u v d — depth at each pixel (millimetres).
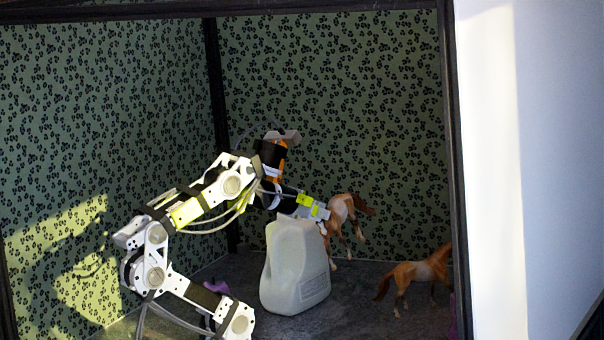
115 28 2780
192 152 3100
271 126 3137
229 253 3281
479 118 1887
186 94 3064
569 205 2421
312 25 2997
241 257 3233
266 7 1944
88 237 2713
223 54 3149
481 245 1917
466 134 1833
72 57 2640
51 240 2595
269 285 2758
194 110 3102
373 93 2965
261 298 2768
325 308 2774
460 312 1915
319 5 1896
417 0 1812
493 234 1972
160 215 2153
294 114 3093
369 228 3076
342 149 3052
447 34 1804
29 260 2531
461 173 1847
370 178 3035
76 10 2127
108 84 2762
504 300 2039
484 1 1890
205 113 3151
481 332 1932
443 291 2813
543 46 2208
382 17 2897
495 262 1987
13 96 2469
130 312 2872
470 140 1851
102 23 2734
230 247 3274
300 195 2319
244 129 3181
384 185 3021
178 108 3033
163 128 2974
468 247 1878
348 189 3075
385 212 3040
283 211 2341
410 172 2975
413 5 1810
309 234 2727
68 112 2633
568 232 2420
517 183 2086
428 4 1798
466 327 1924
